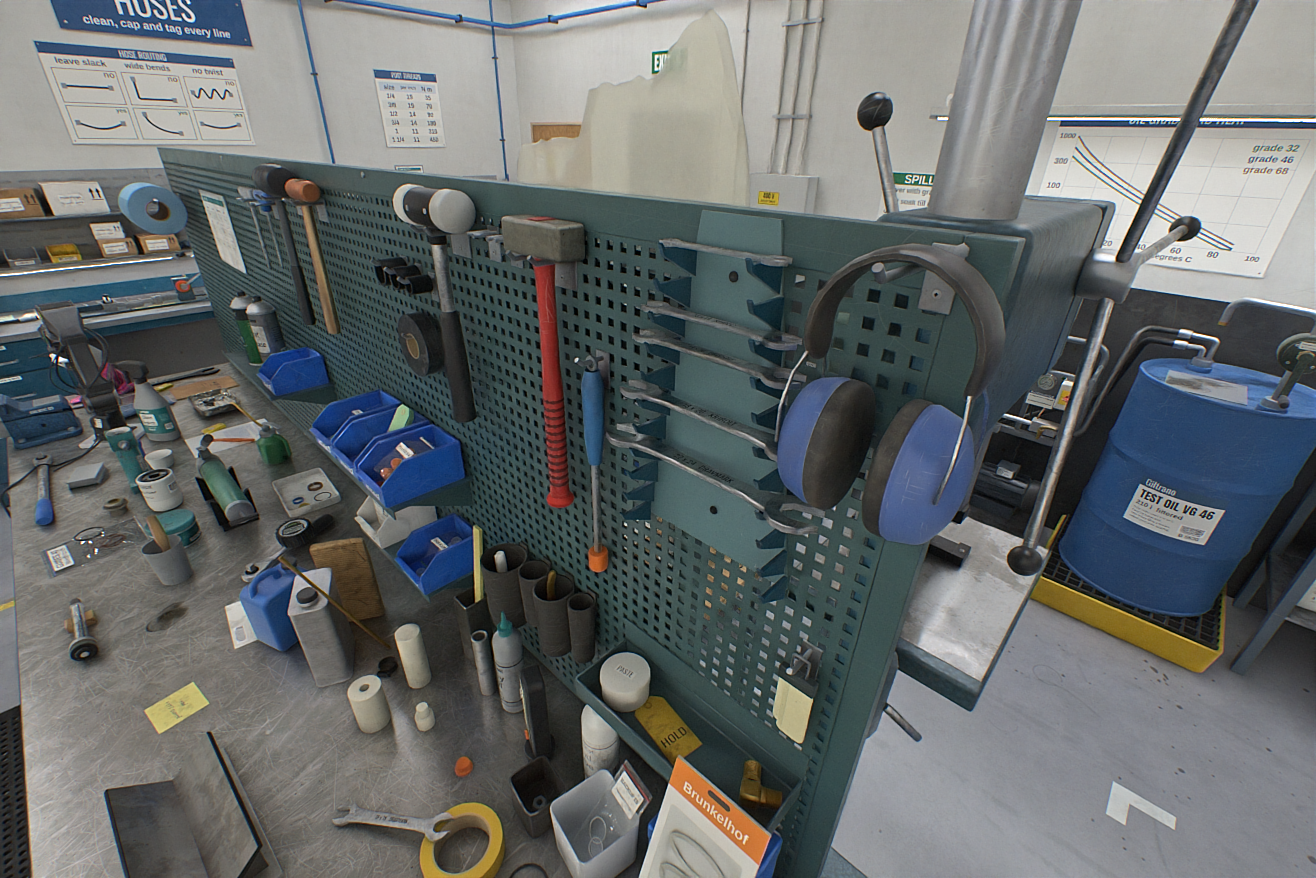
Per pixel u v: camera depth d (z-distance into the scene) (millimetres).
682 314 496
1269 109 1731
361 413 1085
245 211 1508
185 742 935
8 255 3040
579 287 638
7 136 2917
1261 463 1929
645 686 747
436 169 4569
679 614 715
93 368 1742
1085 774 1832
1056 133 2470
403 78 4166
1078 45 2330
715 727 736
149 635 1133
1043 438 2561
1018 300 431
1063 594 2442
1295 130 2001
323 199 1084
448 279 779
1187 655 2194
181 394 2170
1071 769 1847
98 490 1585
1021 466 3033
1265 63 2002
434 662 1093
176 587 1255
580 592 859
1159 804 1749
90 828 813
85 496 1558
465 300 830
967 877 1565
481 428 935
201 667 1068
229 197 1577
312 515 1505
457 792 876
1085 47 2317
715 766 691
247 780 883
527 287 709
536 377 764
